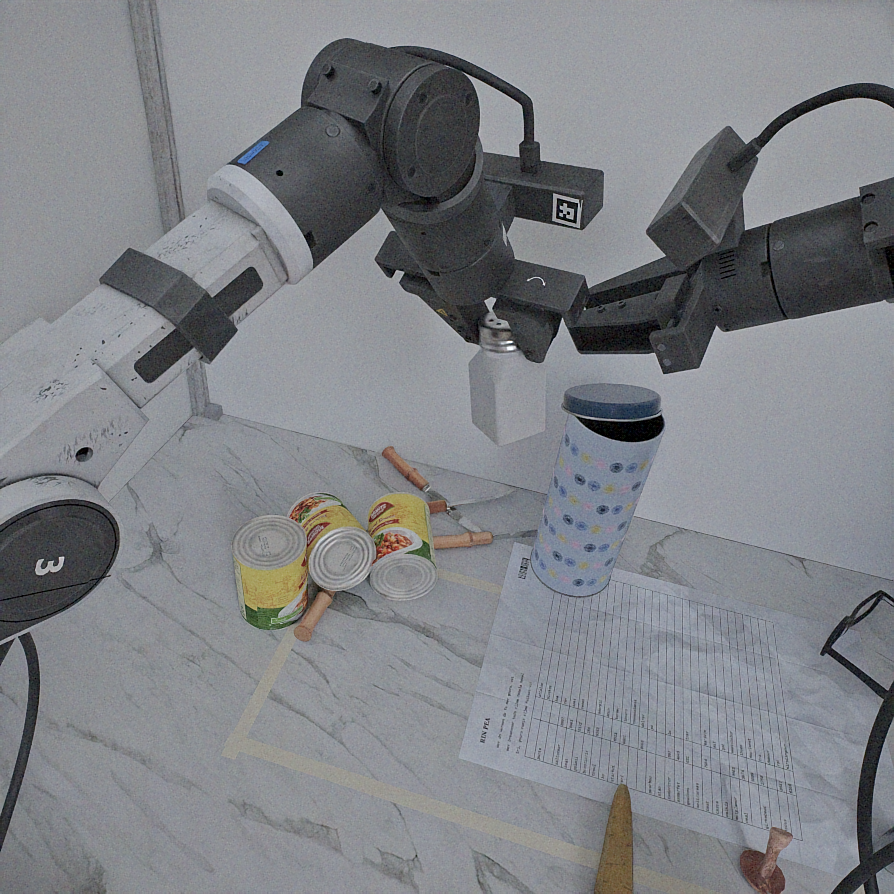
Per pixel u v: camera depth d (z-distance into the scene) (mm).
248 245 296
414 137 319
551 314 488
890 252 371
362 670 729
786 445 830
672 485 907
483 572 849
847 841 639
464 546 871
